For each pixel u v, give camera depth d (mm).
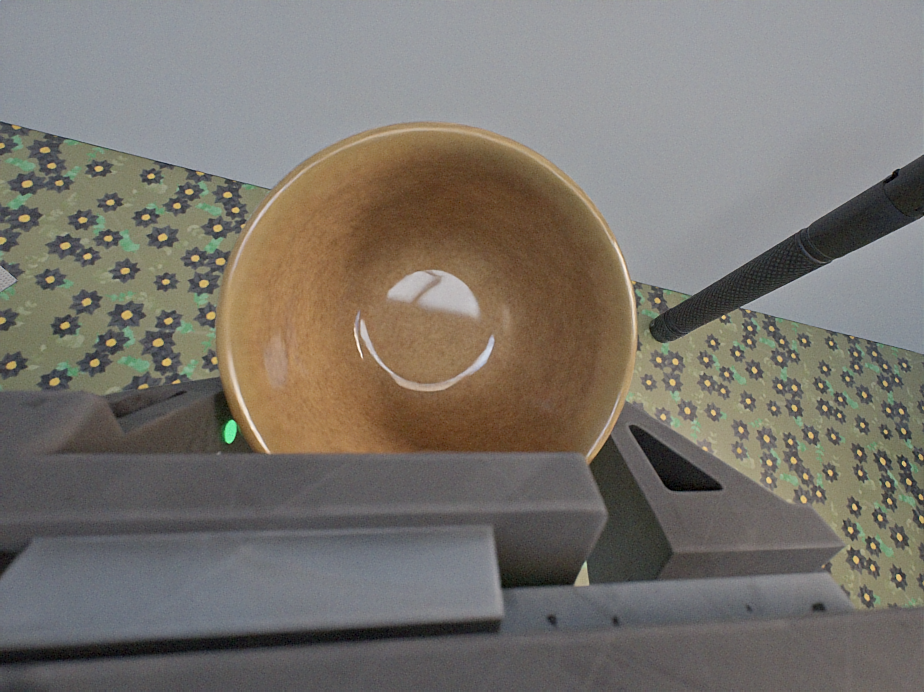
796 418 365
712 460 81
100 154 304
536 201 81
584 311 91
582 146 248
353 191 79
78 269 272
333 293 113
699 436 336
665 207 286
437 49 205
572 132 240
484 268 126
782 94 203
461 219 110
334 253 101
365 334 124
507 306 128
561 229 83
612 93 214
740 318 392
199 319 279
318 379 102
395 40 204
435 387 129
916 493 366
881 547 338
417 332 127
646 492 72
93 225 284
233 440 78
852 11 168
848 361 405
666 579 68
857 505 347
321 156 67
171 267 287
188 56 227
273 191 66
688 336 370
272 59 222
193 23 210
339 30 203
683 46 189
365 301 123
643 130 232
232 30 210
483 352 131
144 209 297
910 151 222
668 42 188
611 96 216
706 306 301
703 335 374
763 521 69
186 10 204
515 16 187
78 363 253
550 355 109
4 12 218
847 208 210
